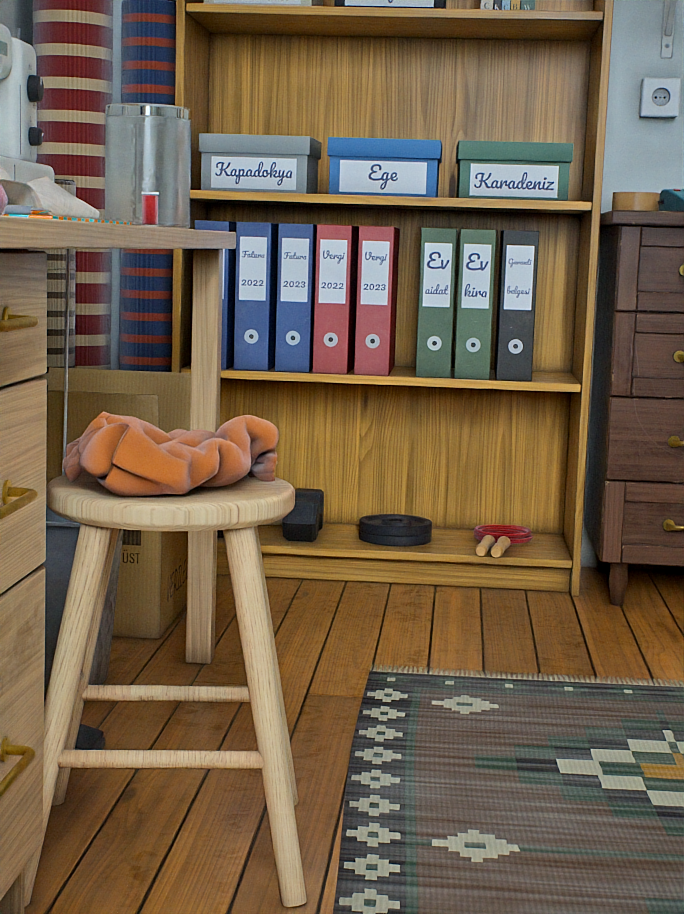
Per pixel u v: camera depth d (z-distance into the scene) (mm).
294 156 3256
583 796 2086
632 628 3039
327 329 3282
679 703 2532
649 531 3157
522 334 3254
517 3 3202
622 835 1954
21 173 2198
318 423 3611
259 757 1725
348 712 2431
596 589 3377
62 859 1832
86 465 1686
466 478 3601
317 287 3271
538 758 2233
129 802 2019
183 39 3207
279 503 1746
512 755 2242
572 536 3321
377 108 3499
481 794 2079
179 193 2237
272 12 3188
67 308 2685
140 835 1910
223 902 1727
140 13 3361
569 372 3547
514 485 3594
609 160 3486
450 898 1747
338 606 3151
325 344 3287
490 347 3259
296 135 3522
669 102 3415
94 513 1685
